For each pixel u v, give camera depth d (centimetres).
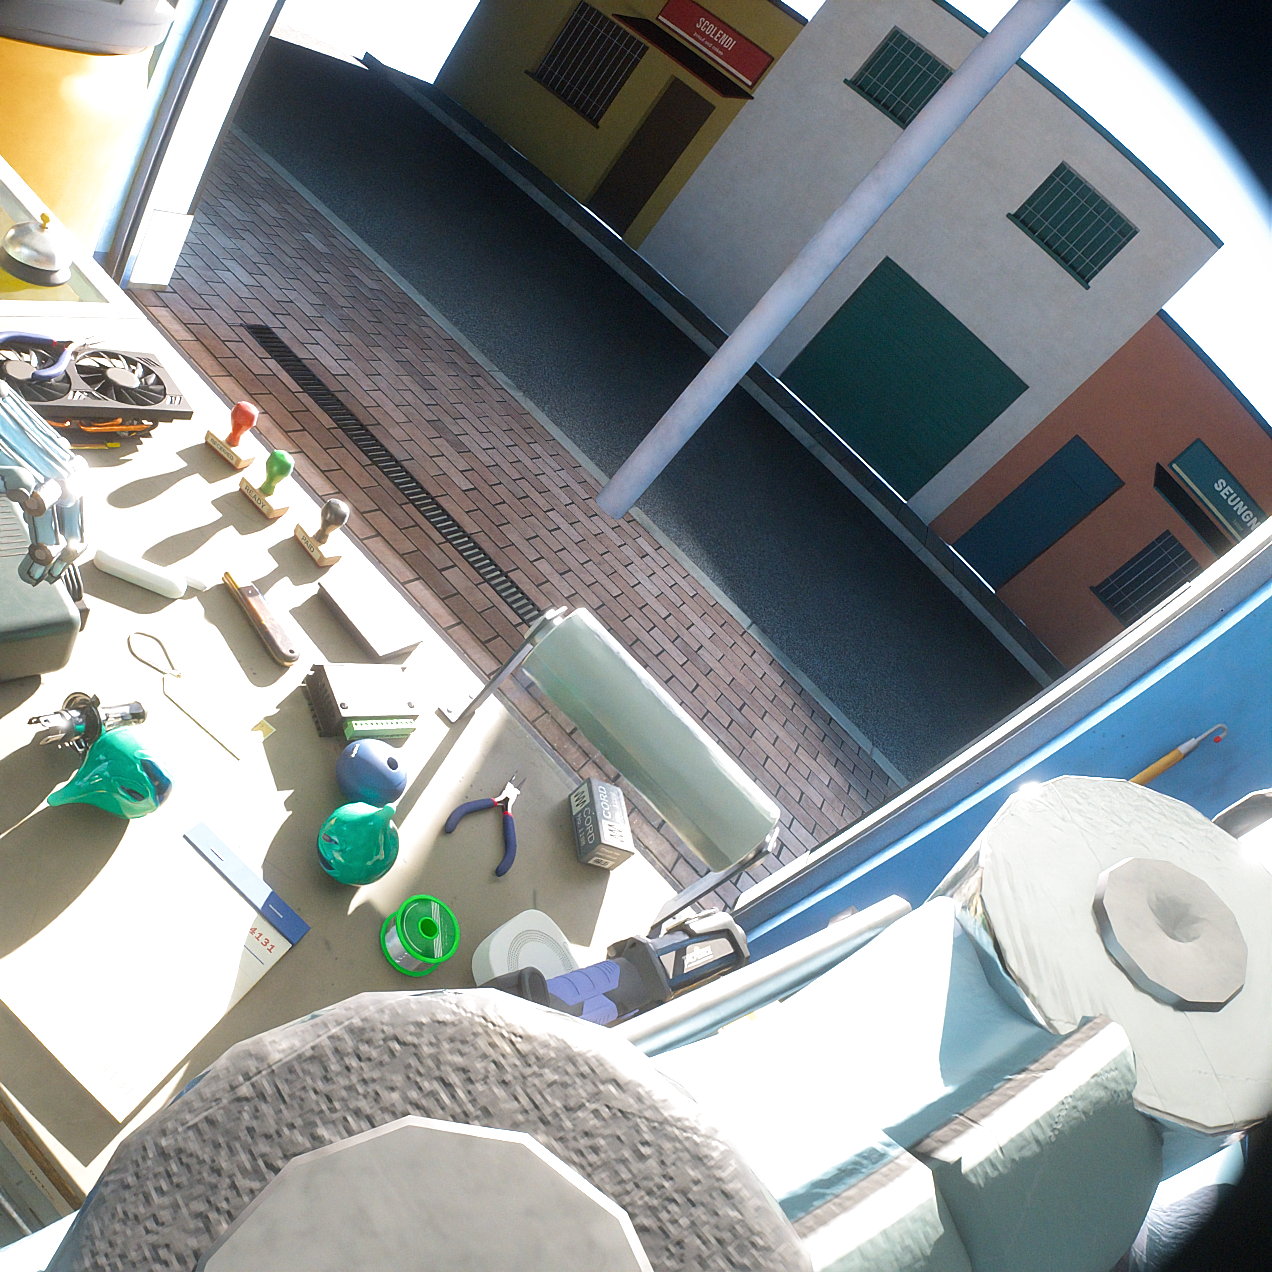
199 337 268.3
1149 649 140.3
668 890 77.1
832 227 295.0
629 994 57.2
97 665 55.6
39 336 67.6
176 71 207.3
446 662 80.0
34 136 124.8
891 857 173.1
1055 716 152.8
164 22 133.2
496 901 63.4
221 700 60.2
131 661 57.6
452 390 368.9
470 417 360.6
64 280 82.8
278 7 213.5
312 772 61.0
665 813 64.9
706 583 399.6
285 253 363.4
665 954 63.2
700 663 333.6
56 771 48.6
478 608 259.9
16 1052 37.3
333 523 75.5
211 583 67.7
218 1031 44.4
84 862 46.1
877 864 175.9
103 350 73.4
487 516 306.8
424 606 242.8
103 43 122.0
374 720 65.1
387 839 53.7
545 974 57.0
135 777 46.2
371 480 273.0
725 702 323.1
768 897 199.5
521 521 321.2
